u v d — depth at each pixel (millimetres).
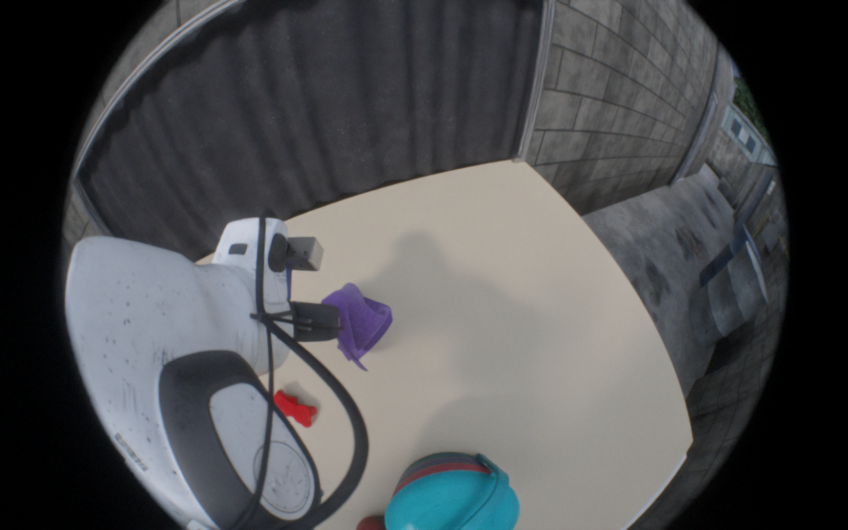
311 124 495
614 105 797
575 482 243
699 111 925
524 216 658
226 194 501
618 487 190
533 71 561
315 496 60
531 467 290
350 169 655
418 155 714
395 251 592
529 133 717
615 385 362
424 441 343
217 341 78
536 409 365
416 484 200
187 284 69
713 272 998
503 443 331
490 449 326
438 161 761
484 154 790
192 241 543
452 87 544
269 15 217
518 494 255
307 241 198
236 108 350
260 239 119
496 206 681
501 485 167
